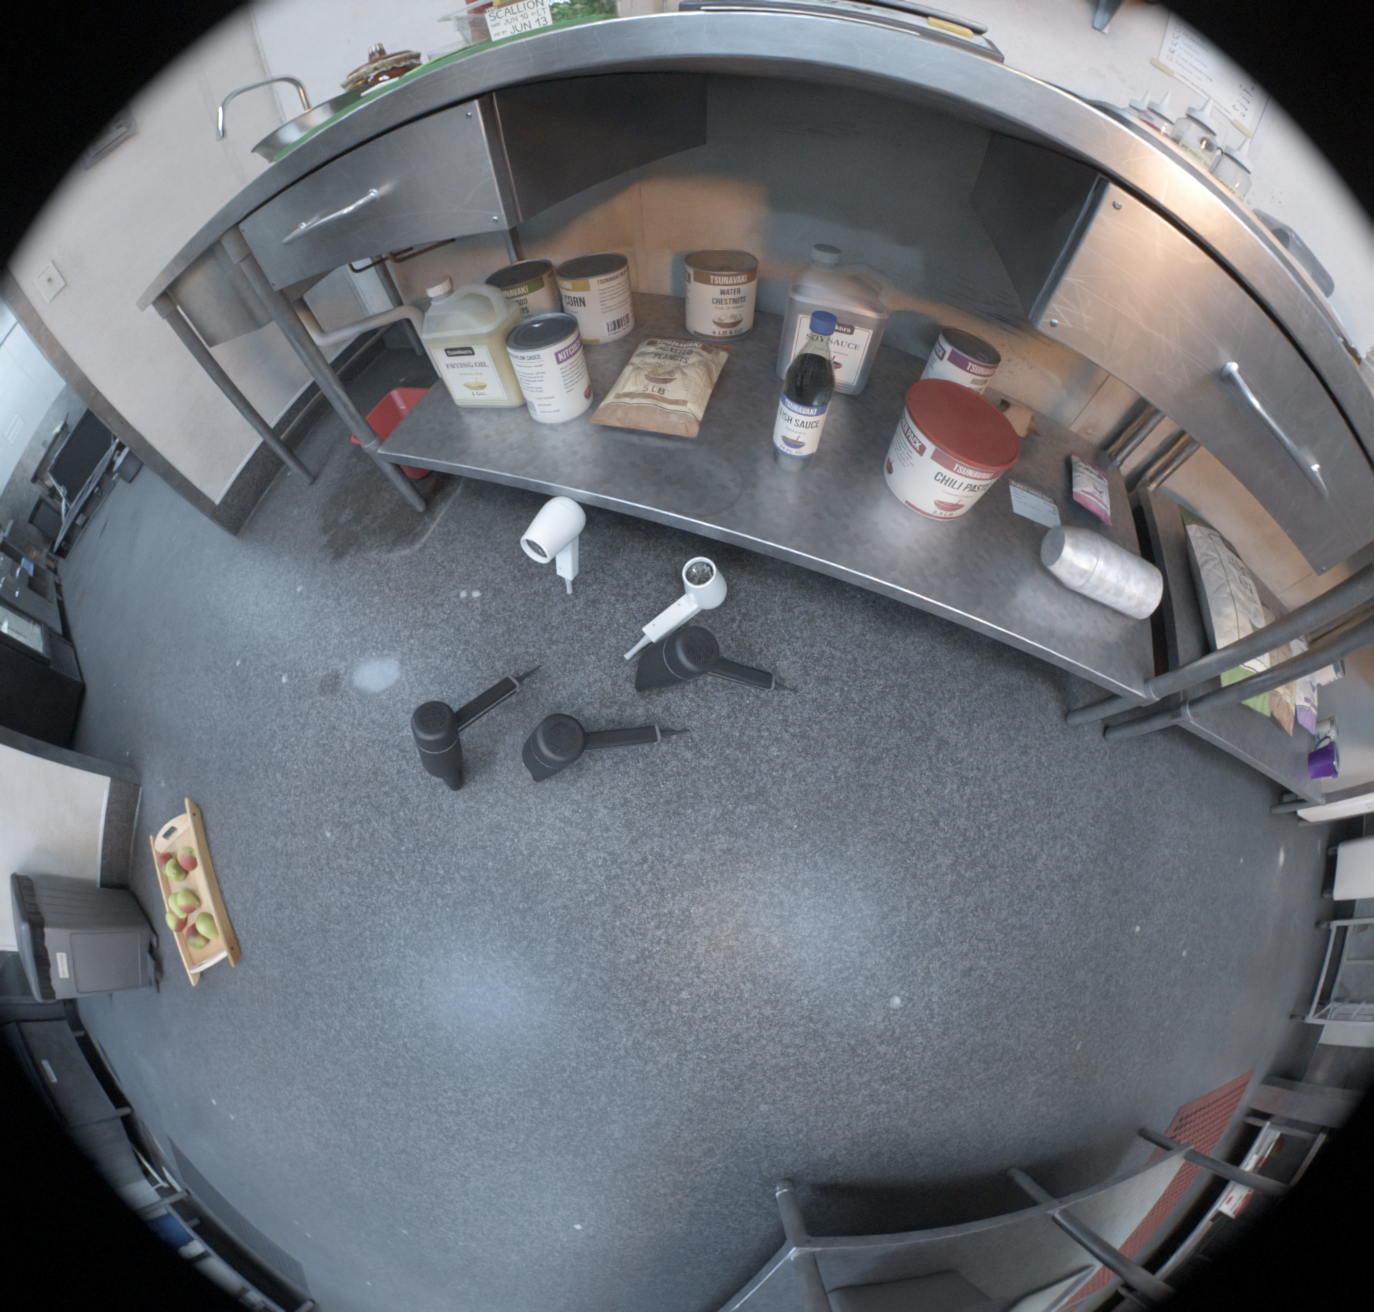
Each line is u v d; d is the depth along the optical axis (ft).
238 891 2.153
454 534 3.228
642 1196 1.572
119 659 2.798
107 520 3.898
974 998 2.115
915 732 2.746
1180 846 2.336
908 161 1.504
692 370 2.364
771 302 2.992
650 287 3.140
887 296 2.573
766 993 2.206
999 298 2.156
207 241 0.585
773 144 1.684
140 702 2.629
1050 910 2.290
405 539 3.224
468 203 0.781
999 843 2.483
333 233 0.814
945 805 2.584
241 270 1.034
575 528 2.407
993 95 0.250
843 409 2.568
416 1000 2.071
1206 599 2.013
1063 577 2.046
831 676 2.870
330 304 3.134
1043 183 0.544
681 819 2.570
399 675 2.836
